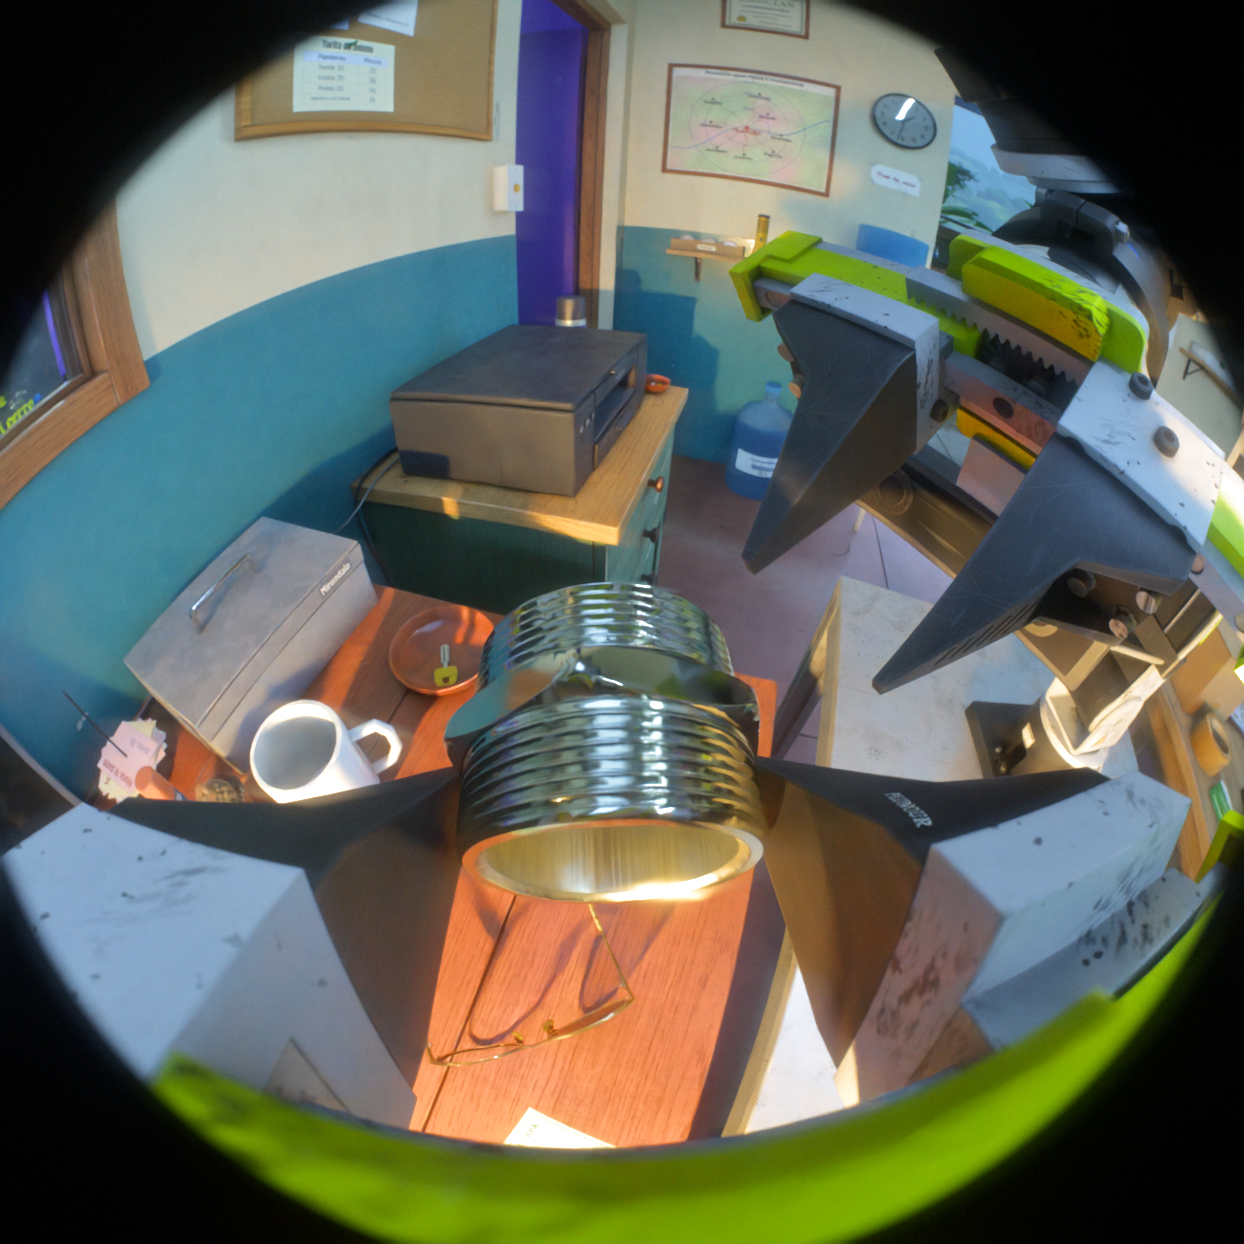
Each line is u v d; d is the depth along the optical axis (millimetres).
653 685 65
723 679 71
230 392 437
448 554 792
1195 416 1037
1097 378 58
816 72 879
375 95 359
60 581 267
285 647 396
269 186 331
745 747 71
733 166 1297
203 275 321
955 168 4787
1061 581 79
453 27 359
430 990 52
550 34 852
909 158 1033
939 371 93
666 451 1060
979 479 123
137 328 271
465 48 423
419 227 636
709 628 85
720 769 62
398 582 885
